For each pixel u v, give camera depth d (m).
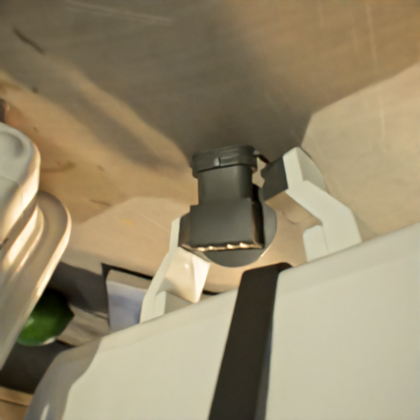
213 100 0.105
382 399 0.051
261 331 0.068
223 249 0.111
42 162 0.147
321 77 0.093
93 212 0.174
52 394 0.124
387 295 0.057
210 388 0.074
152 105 0.111
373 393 0.052
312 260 0.073
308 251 0.082
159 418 0.081
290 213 0.109
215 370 0.075
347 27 0.082
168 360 0.088
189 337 0.086
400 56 0.085
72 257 0.226
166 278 0.123
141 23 0.090
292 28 0.084
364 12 0.078
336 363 0.058
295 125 0.107
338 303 0.062
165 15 0.087
